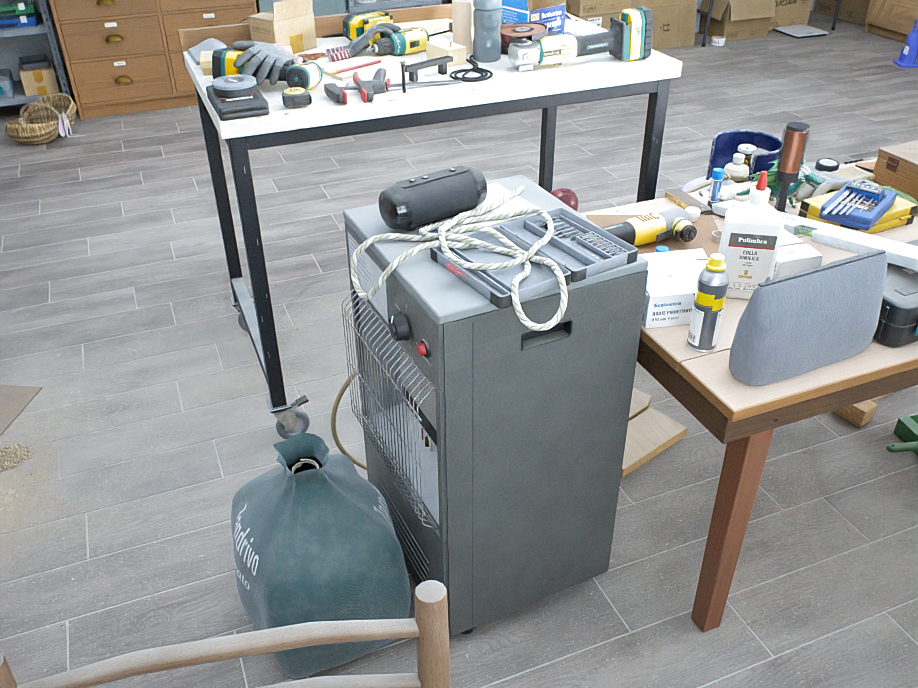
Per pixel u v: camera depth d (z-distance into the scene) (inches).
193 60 90.01
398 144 176.18
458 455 60.16
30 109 183.94
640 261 58.78
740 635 73.28
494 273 57.25
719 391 56.25
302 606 64.47
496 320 55.30
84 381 105.92
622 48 87.11
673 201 82.07
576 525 70.94
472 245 60.07
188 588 78.16
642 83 88.49
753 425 58.64
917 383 63.86
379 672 70.52
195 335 114.68
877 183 84.72
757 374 55.86
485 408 58.98
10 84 187.84
